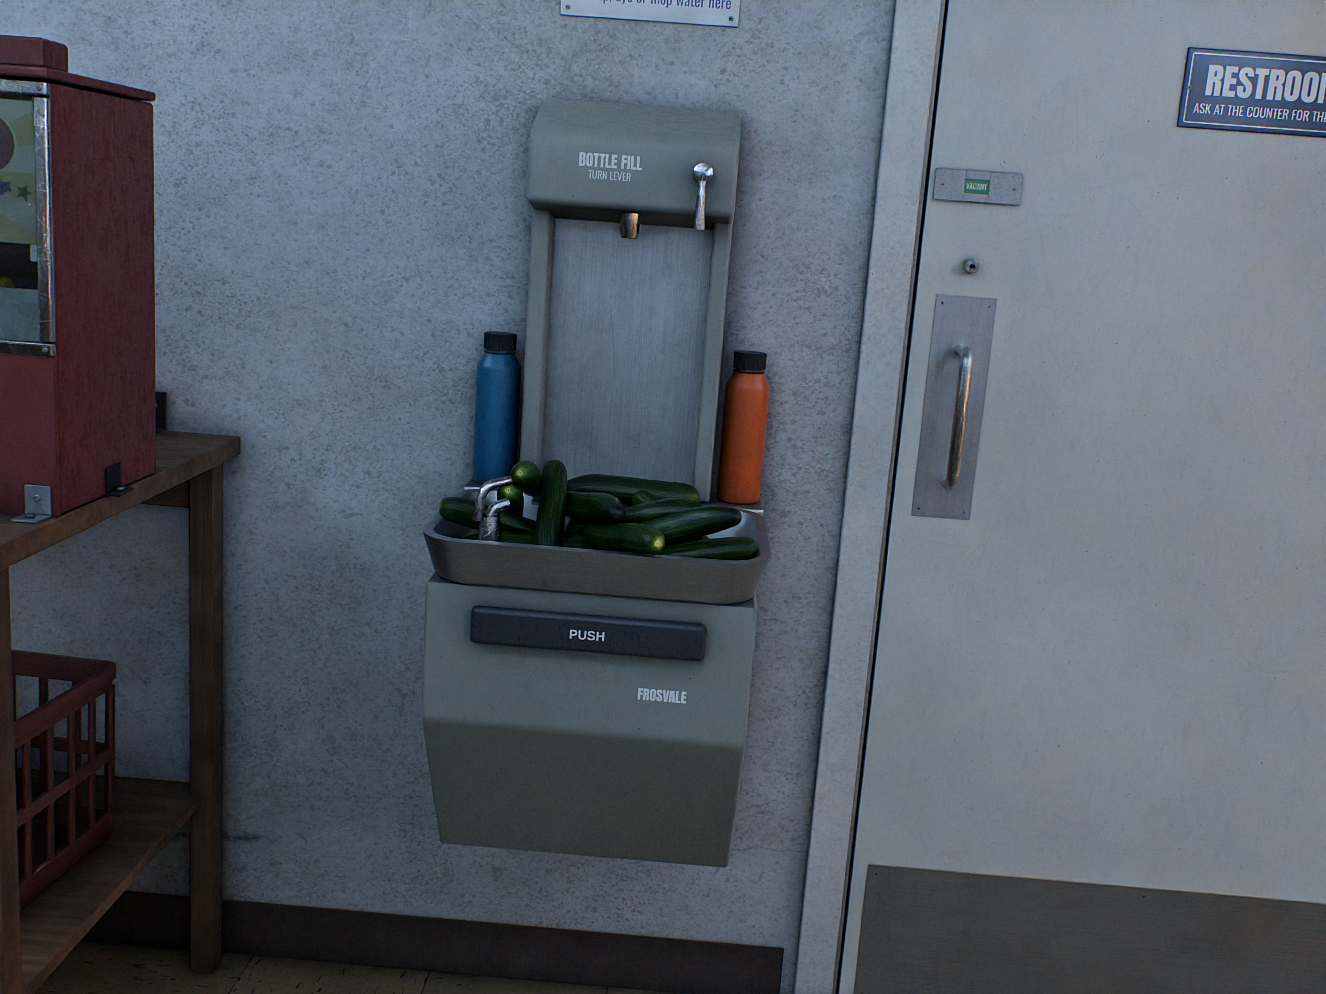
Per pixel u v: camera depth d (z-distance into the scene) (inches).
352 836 86.32
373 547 82.22
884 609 81.33
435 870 86.58
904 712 82.65
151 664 84.41
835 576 81.43
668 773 69.15
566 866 86.15
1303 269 76.18
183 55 76.58
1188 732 82.18
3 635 56.11
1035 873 84.53
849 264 77.52
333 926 87.54
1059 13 73.85
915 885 84.98
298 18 75.90
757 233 77.37
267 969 86.82
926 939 85.72
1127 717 82.14
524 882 86.50
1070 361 77.78
